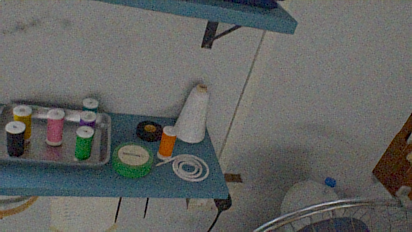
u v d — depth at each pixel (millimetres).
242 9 459
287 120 840
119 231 932
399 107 893
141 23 642
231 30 575
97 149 631
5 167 553
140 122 706
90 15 616
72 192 557
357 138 923
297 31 716
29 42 620
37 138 617
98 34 637
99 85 692
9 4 580
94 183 571
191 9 436
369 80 825
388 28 757
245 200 967
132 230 940
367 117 889
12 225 844
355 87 828
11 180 537
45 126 645
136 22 639
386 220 1166
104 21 627
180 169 641
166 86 723
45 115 659
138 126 704
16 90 663
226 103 777
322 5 696
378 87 842
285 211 783
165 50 680
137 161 602
